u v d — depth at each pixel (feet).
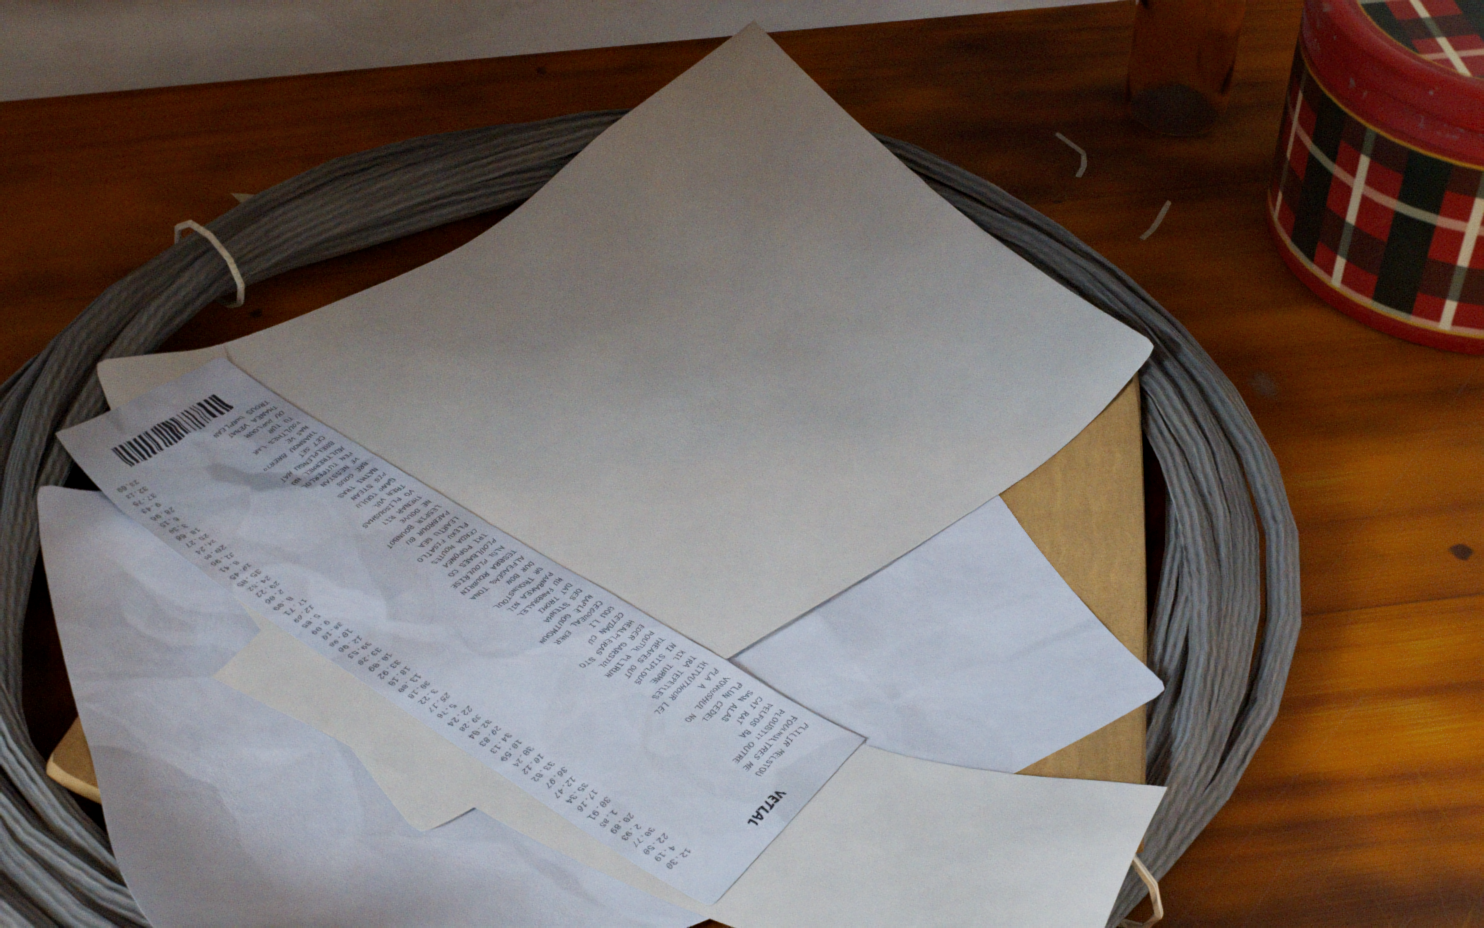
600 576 2.009
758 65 2.439
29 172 2.529
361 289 2.360
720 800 1.813
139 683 1.894
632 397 2.198
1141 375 2.118
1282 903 1.754
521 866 1.771
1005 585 1.979
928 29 2.741
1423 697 1.914
